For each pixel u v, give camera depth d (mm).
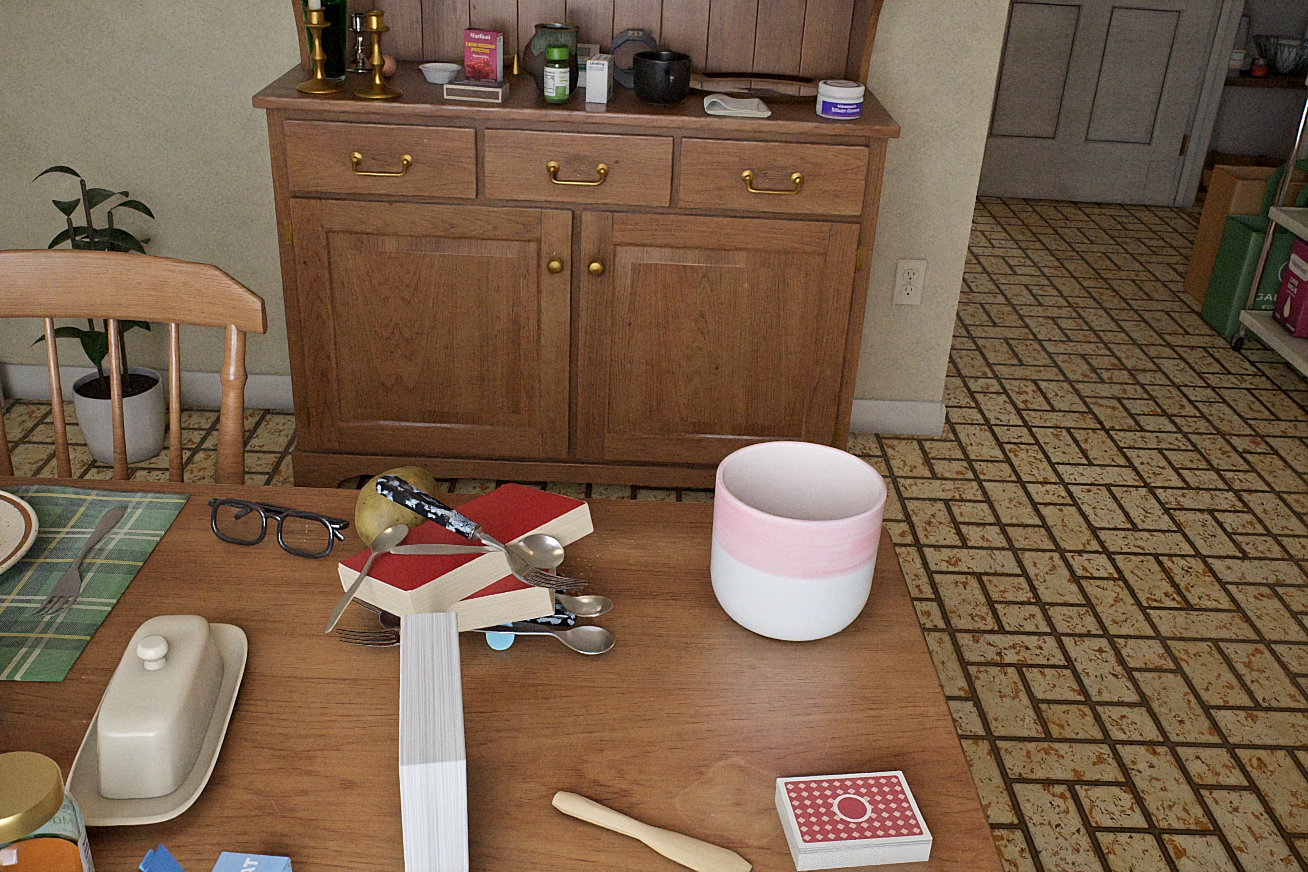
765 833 817
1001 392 3340
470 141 2325
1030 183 5091
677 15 2616
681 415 2588
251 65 2671
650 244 2418
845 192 2374
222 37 2644
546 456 2629
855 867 794
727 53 2652
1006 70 4897
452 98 2325
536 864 783
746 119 2294
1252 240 3656
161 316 1414
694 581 1084
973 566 2535
